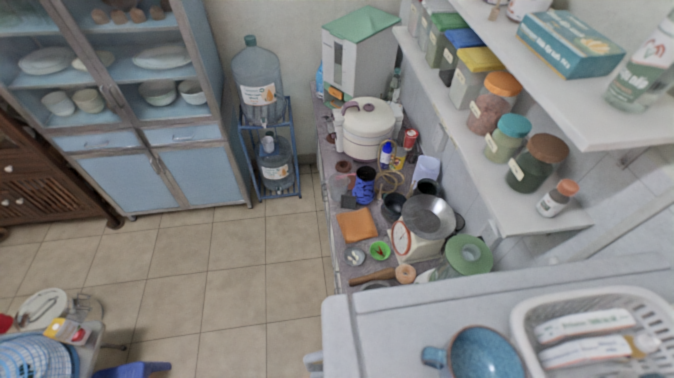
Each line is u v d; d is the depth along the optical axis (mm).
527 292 523
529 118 908
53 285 2081
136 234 2325
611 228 685
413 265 1314
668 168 585
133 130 1713
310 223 2410
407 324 489
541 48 630
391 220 1403
